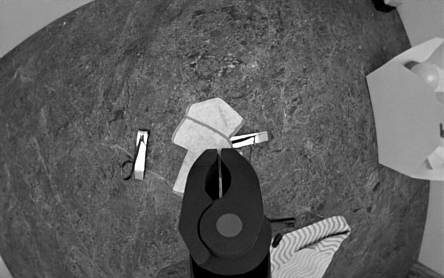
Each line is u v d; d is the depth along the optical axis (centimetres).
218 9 25.1
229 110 25.2
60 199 24.2
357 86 27.8
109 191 25.0
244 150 26.4
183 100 25.4
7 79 21.7
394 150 23.8
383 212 30.0
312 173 27.6
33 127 23.1
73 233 24.6
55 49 22.8
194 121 24.2
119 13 23.7
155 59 24.7
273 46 26.1
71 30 22.9
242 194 13.0
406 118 19.8
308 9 26.3
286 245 27.7
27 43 21.8
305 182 27.5
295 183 27.4
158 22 24.4
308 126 27.1
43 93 23.1
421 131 17.1
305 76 26.8
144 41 24.4
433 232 29.7
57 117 23.6
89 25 23.3
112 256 25.4
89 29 23.3
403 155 21.6
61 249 24.4
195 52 25.2
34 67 22.5
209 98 25.7
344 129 27.8
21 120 22.7
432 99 14.2
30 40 21.9
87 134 24.3
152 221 25.8
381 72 22.9
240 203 12.4
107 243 25.3
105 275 25.4
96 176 24.7
